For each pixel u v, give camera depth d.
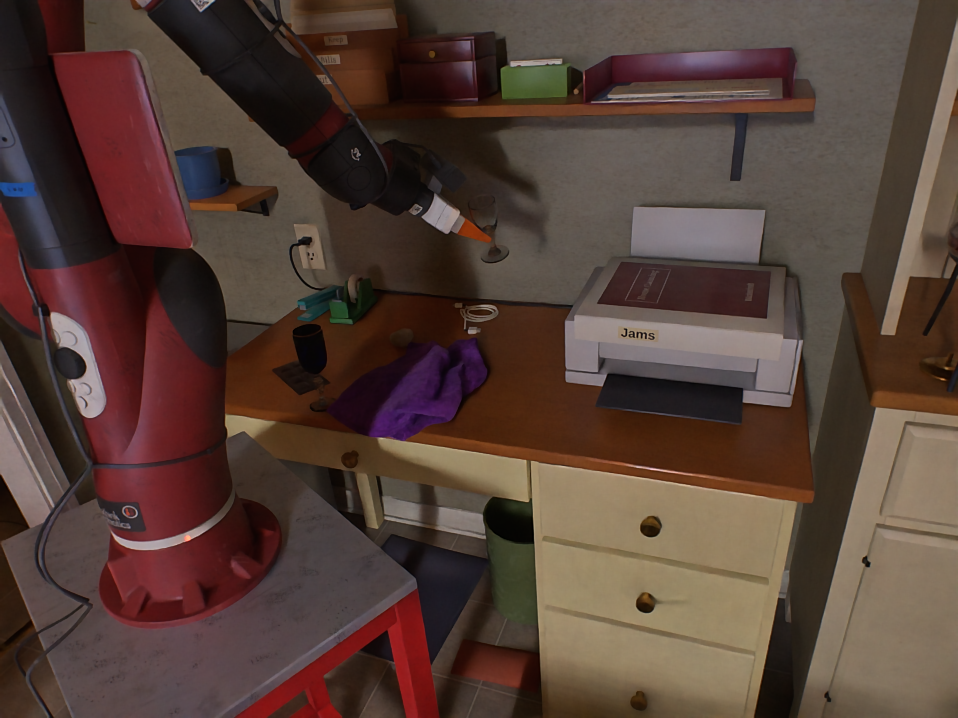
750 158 1.237
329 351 1.382
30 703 1.576
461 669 1.566
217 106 1.559
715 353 0.978
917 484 0.971
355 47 1.289
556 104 1.100
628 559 1.092
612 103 1.050
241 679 0.673
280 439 1.234
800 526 1.551
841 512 1.111
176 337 0.678
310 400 1.216
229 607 0.756
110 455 0.680
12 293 0.730
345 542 0.833
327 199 1.582
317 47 1.313
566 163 1.354
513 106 1.124
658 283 1.115
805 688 1.265
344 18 1.303
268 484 0.946
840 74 1.128
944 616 1.064
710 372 1.143
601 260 1.429
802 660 1.321
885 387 0.920
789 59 1.111
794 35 1.123
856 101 1.139
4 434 1.627
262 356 1.384
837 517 1.139
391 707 1.501
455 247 1.531
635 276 1.148
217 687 0.667
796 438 1.016
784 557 1.010
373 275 1.644
